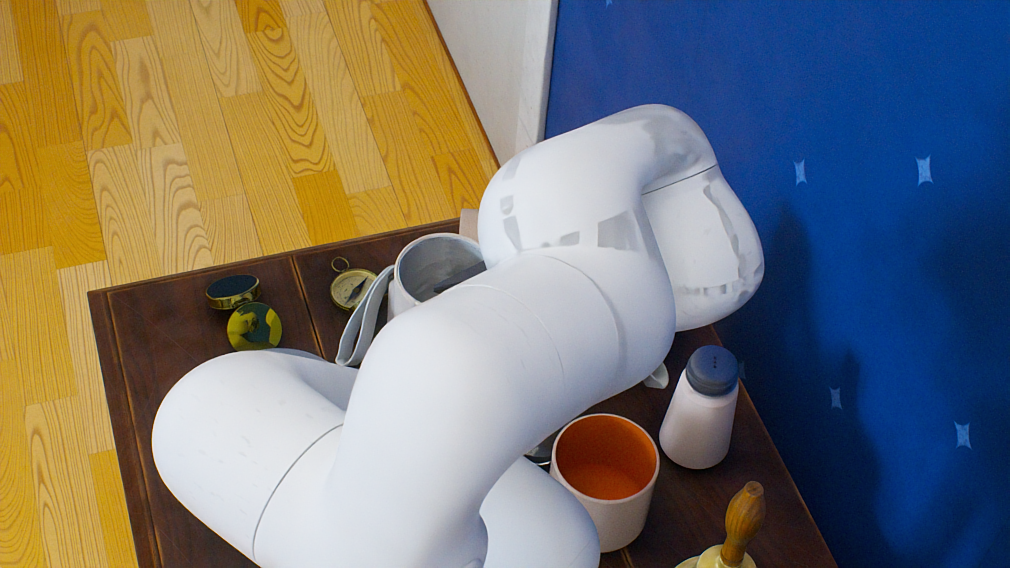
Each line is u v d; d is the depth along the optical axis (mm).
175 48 2220
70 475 1728
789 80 1167
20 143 2073
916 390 1074
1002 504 992
